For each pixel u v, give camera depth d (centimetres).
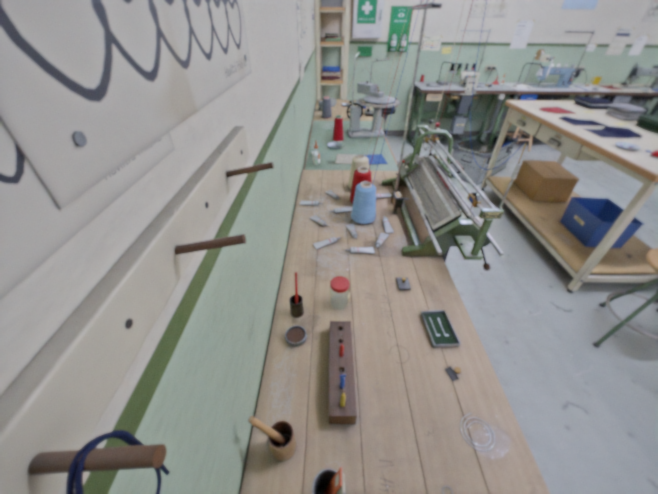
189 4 34.5
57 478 16.5
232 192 52.0
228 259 50.1
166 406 31.2
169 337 31.7
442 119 444.5
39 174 16.9
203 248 28.6
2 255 15.1
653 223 267.8
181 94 32.9
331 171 171.0
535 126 232.5
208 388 42.1
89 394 18.7
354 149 204.9
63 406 16.9
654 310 187.9
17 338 16.2
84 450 14.9
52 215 17.9
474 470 58.8
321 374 74.4
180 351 34.1
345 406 64.0
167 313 31.4
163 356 30.6
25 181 16.3
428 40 382.9
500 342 169.0
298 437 63.2
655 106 417.5
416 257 110.6
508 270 217.0
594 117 223.0
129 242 25.3
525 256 229.8
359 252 111.5
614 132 191.2
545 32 376.7
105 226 22.6
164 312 30.8
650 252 149.2
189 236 32.0
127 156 24.2
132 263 23.3
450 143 133.7
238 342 55.9
